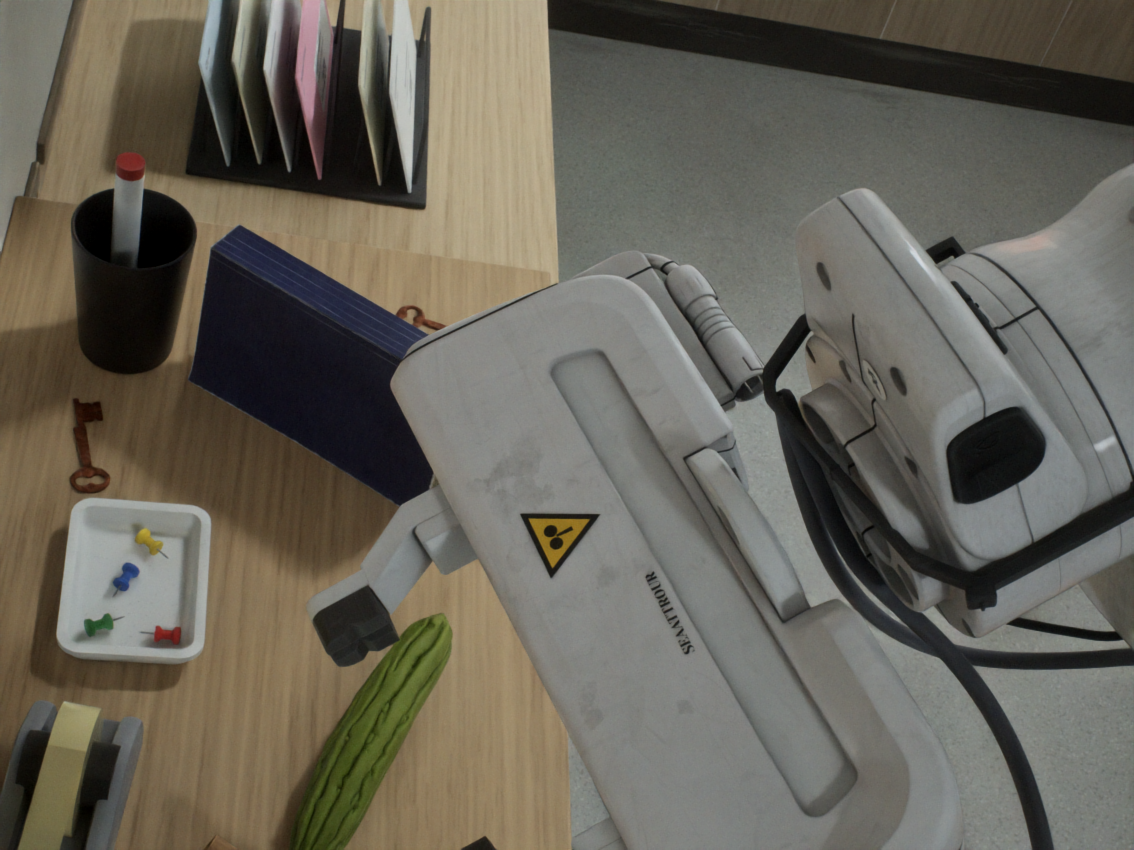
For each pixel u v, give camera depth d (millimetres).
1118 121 3443
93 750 948
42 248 1255
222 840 952
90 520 1104
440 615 1094
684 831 432
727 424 483
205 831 992
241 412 1196
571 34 3255
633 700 450
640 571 467
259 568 1116
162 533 1114
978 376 397
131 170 1117
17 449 1136
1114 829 2354
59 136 1471
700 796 435
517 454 490
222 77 1481
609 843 442
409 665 1050
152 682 1047
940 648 506
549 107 1637
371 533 1153
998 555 442
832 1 3235
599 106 3133
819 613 450
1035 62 3345
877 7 3248
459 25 1690
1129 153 3391
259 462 1172
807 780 435
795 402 483
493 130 1598
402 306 1295
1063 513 442
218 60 1471
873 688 429
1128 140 3419
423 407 504
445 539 495
